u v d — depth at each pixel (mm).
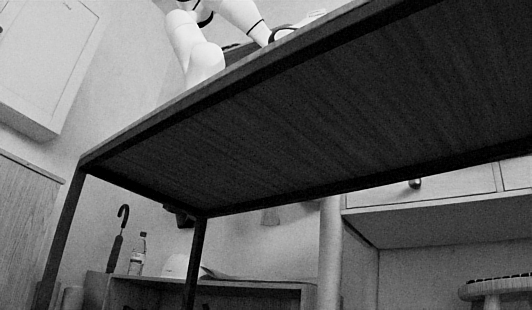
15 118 1553
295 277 1447
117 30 2357
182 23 1124
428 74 494
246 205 1046
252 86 527
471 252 1142
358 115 608
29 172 1334
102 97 2189
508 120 563
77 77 1803
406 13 374
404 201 870
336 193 866
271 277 1503
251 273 1561
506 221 890
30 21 1591
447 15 396
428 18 405
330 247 905
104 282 1735
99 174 934
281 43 479
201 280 1230
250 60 515
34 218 1323
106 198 2111
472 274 1109
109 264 1774
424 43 442
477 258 1123
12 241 1227
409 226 990
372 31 407
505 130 591
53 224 1781
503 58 441
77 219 1914
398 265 1258
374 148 703
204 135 728
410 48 454
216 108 635
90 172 921
